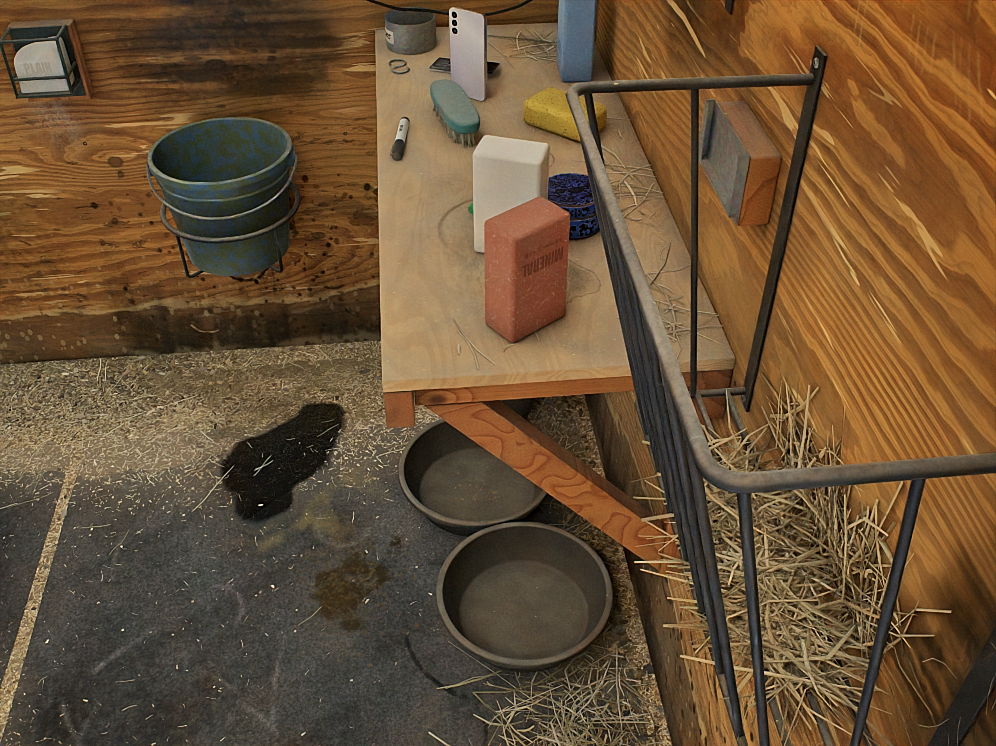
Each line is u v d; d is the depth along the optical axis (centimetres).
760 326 118.1
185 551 213.5
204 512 222.0
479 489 226.4
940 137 75.7
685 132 145.4
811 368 104.4
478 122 169.6
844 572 97.8
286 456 235.3
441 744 179.8
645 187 161.9
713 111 118.8
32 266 241.9
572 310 136.7
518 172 136.2
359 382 256.0
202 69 214.3
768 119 111.8
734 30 121.0
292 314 259.6
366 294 257.9
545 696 186.9
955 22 72.4
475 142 173.5
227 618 200.5
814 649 94.5
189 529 218.2
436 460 232.6
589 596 201.8
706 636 97.0
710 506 108.7
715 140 118.8
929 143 77.4
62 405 249.1
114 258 243.0
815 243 101.1
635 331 90.5
